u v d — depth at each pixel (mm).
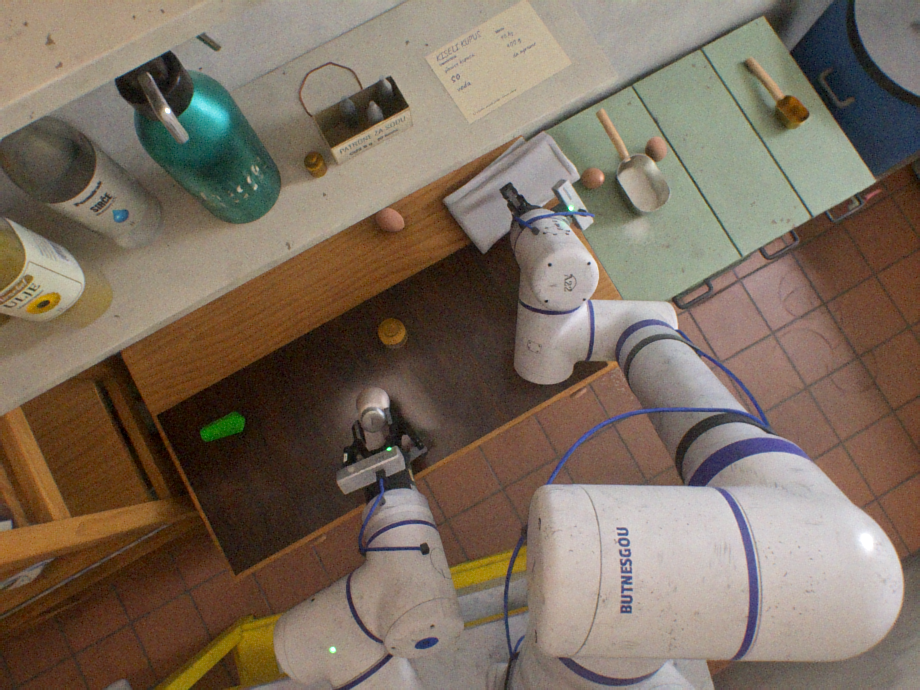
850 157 1375
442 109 784
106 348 750
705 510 486
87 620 1959
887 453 2001
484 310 1236
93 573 1560
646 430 2018
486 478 2004
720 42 1413
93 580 1558
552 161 1204
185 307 756
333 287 1248
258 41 739
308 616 821
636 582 456
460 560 1972
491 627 1197
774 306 2066
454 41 795
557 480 2001
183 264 762
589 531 472
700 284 1956
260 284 1251
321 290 1248
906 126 1383
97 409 1242
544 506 495
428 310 1237
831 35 1397
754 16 1471
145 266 762
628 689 576
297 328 1239
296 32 757
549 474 2004
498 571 1821
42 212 772
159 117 509
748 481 548
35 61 366
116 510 1016
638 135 1386
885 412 2018
